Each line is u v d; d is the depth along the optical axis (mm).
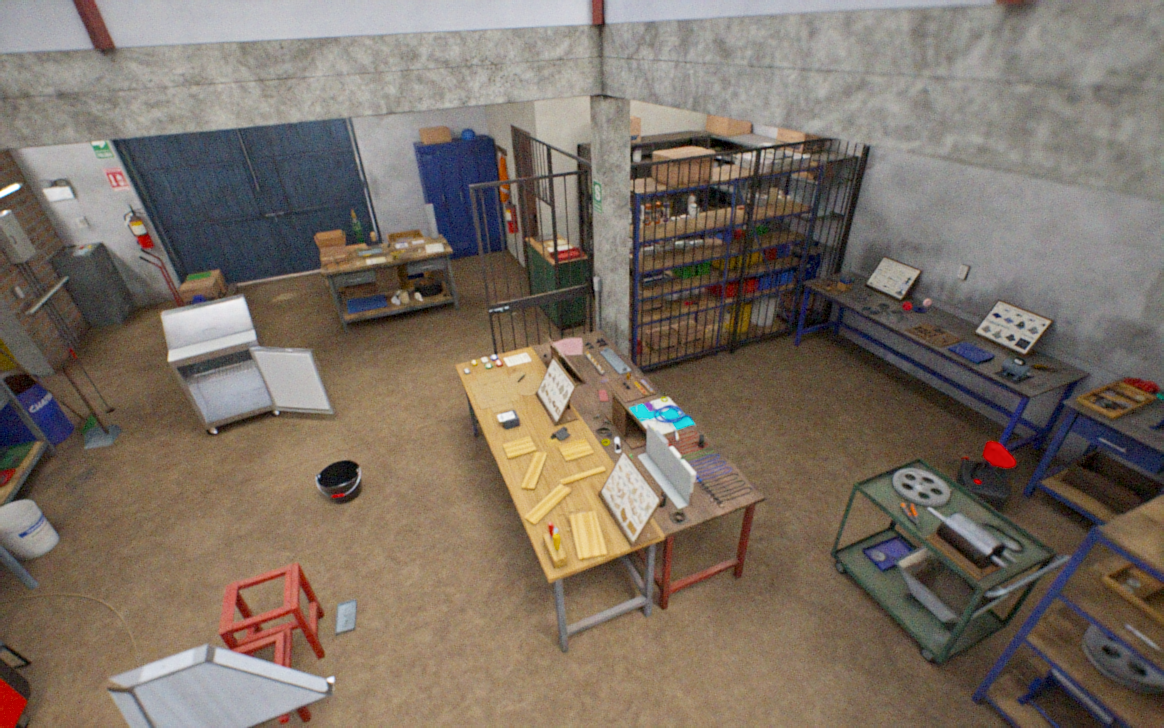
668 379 5768
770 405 5308
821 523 4053
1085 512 3822
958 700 2980
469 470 4704
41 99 2972
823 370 5789
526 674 3199
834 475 4468
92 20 2836
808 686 3075
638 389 4244
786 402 5338
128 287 7847
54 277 6892
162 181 7502
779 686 3081
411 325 7089
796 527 4032
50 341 6472
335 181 8313
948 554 2857
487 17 3588
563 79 3964
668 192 4850
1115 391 3776
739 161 5417
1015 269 4495
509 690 3125
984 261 4707
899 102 1988
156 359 6606
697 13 2893
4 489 4452
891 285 5444
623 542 3011
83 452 5139
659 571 3759
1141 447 3430
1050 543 3818
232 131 7525
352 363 6328
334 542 4096
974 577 2745
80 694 3210
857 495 4273
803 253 5862
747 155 5414
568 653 3295
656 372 5893
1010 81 1650
